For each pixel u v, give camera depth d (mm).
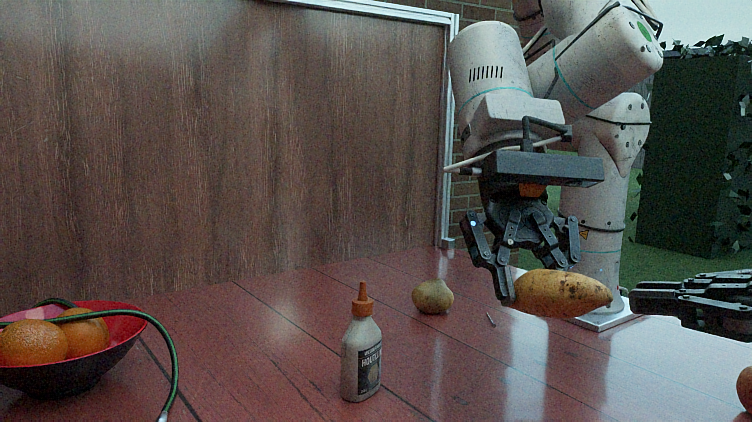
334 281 1272
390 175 1483
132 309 806
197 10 1114
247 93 1206
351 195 1417
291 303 1126
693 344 975
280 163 1281
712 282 476
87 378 738
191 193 1169
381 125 1437
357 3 1306
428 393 787
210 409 733
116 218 1088
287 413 728
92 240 1069
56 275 1042
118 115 1060
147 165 1106
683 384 831
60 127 1006
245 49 1187
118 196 1084
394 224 1520
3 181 968
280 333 979
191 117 1142
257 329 994
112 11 1025
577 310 529
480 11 2415
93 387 783
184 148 1144
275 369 847
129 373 825
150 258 1140
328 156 1356
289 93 1266
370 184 1448
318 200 1360
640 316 1101
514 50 694
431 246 1609
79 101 1017
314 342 945
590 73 670
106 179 1066
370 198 1455
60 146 1010
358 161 1412
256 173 1250
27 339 696
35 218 1006
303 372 839
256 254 1283
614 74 660
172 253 1166
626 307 1109
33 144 985
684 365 894
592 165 575
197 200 1179
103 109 1042
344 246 1431
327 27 1296
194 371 835
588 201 1050
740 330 403
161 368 842
